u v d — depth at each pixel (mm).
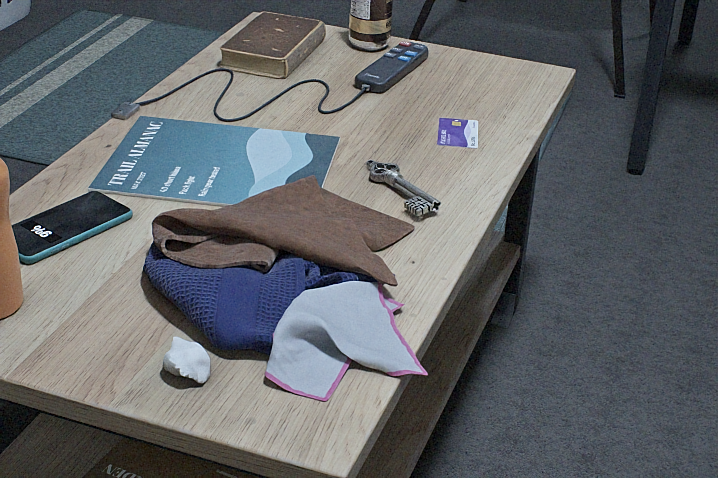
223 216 1300
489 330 1981
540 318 2018
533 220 2302
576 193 2404
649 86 2380
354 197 1463
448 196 1476
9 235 1187
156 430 1091
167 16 3141
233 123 1625
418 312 1256
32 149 2450
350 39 1868
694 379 1891
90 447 1484
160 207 1421
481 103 1717
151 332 1205
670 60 3035
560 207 2351
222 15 3165
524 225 1929
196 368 1130
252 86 1733
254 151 1545
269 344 1164
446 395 1613
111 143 1558
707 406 1834
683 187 2447
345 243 1316
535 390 1849
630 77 2928
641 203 2380
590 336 1979
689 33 3107
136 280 1284
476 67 1831
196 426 1084
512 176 1529
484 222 1425
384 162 1546
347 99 1709
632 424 1789
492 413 1796
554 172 2478
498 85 1775
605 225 2298
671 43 3136
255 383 1142
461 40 3088
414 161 1552
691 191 2433
